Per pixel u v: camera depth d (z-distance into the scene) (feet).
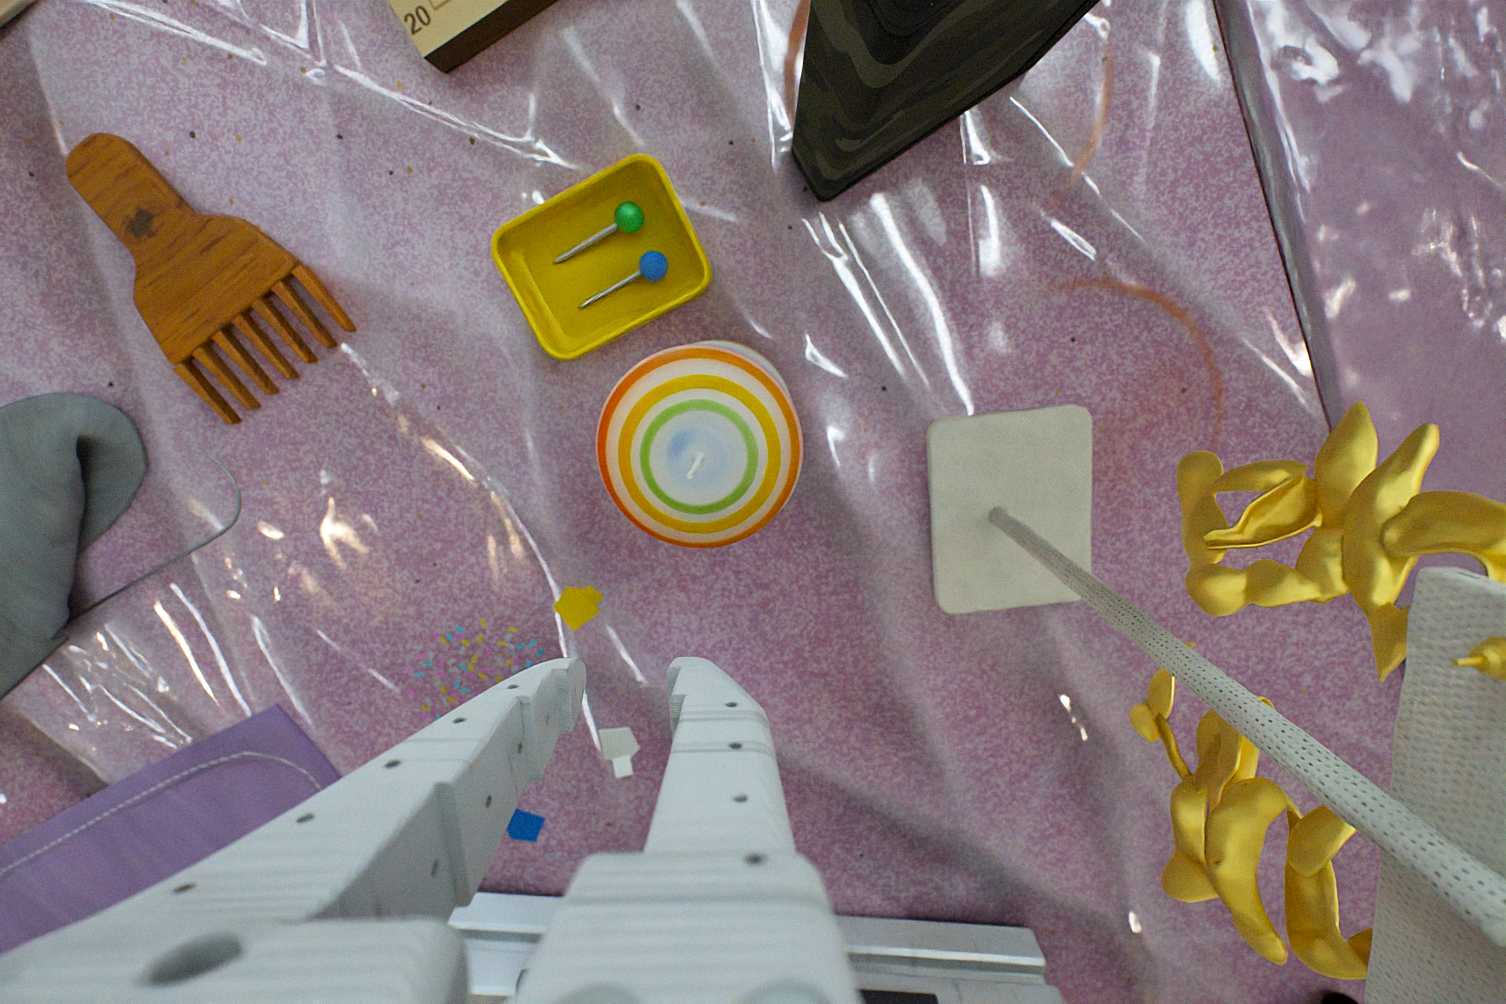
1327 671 0.807
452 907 0.244
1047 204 0.675
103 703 0.807
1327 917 0.358
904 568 0.771
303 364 0.709
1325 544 0.353
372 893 0.196
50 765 0.828
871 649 0.796
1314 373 0.723
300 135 0.655
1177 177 0.669
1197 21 0.636
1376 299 0.702
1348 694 0.815
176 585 0.771
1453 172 0.672
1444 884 0.247
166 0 0.627
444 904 0.238
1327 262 0.691
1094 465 0.742
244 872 0.191
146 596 0.774
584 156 0.661
